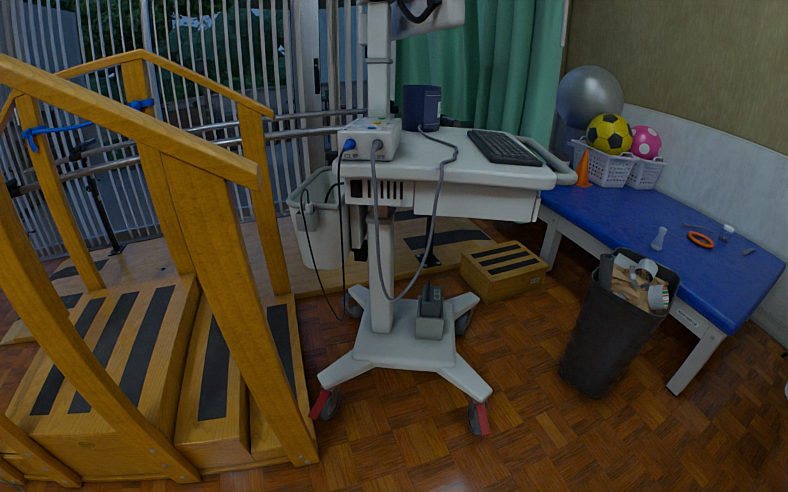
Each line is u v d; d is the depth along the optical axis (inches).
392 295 42.93
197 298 48.56
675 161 70.55
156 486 28.00
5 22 33.73
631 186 76.26
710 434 32.87
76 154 54.31
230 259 18.17
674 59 62.06
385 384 46.11
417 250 76.80
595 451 34.82
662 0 58.19
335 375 38.81
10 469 19.19
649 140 68.55
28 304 13.50
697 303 35.69
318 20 71.68
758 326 51.21
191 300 45.56
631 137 67.77
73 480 23.28
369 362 40.29
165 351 33.91
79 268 39.75
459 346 52.95
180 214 15.68
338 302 62.16
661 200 69.65
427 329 42.12
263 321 21.40
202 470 30.73
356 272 68.51
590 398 42.34
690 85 60.25
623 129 66.56
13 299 12.80
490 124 44.51
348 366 39.87
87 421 23.27
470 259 65.73
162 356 33.16
